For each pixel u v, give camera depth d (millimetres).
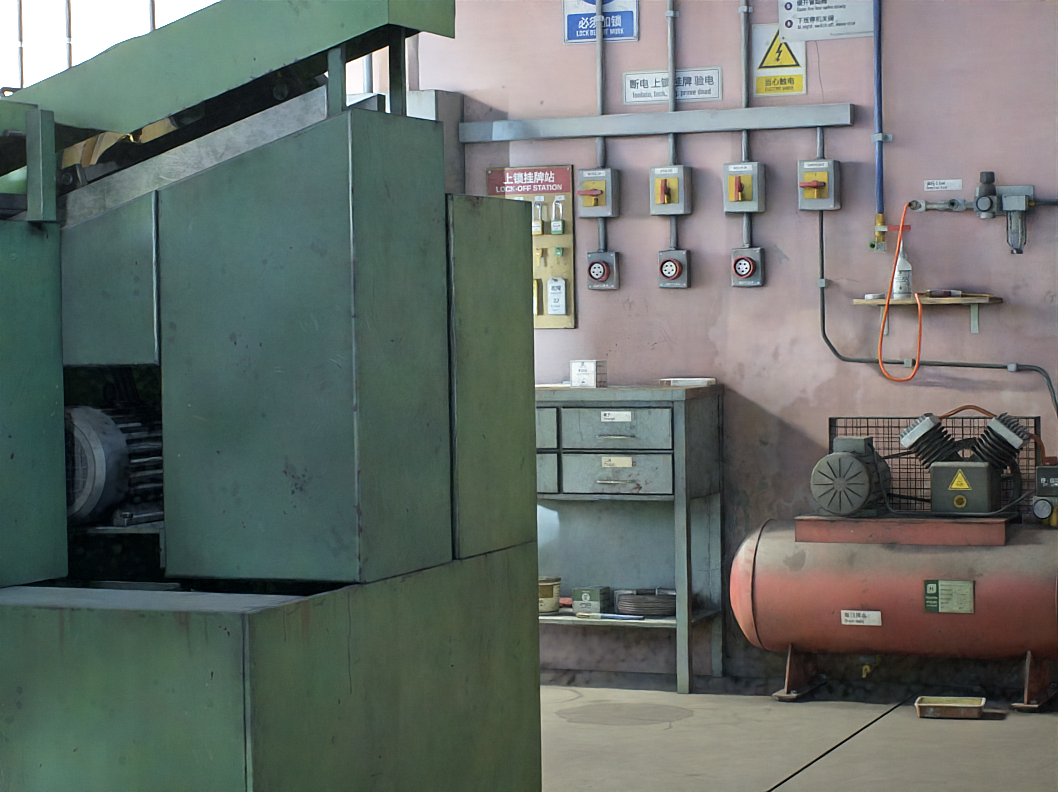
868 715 6291
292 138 3896
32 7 7859
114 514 4266
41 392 4013
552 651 7235
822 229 6834
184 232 3980
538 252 7168
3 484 3910
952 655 6455
